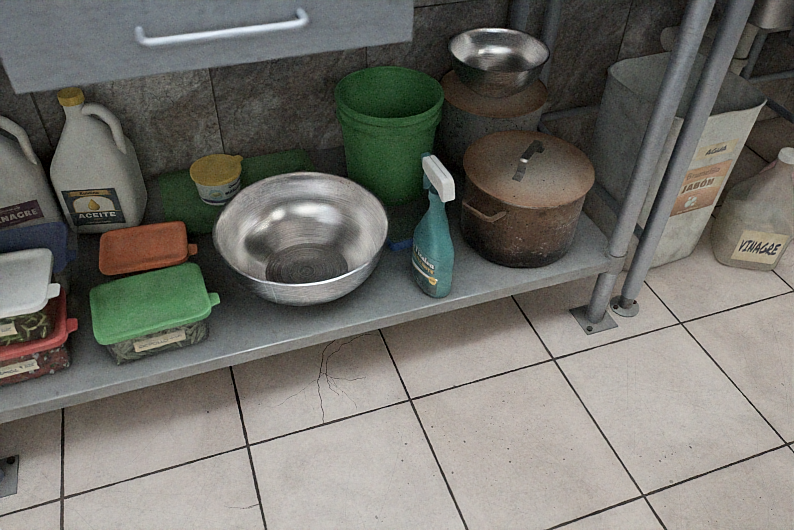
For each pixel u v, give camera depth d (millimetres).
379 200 1296
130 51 742
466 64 1378
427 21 1537
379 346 1447
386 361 1418
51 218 1332
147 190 1506
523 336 1477
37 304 1004
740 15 1056
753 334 1497
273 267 1331
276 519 1160
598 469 1244
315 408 1328
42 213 1306
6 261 1073
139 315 1121
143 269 1226
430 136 1399
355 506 1181
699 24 1026
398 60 1578
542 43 1460
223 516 1162
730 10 1060
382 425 1303
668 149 1380
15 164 1253
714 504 1198
